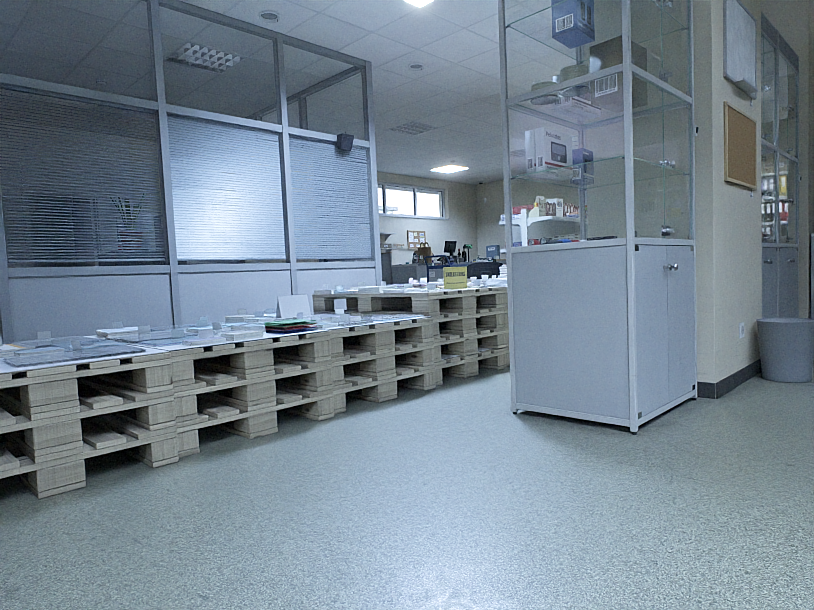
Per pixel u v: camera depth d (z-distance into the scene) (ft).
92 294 12.952
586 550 4.410
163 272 14.073
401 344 10.644
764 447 6.637
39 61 17.662
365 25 16.200
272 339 8.242
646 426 7.726
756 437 7.025
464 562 4.313
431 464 6.580
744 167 10.044
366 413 9.206
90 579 4.317
